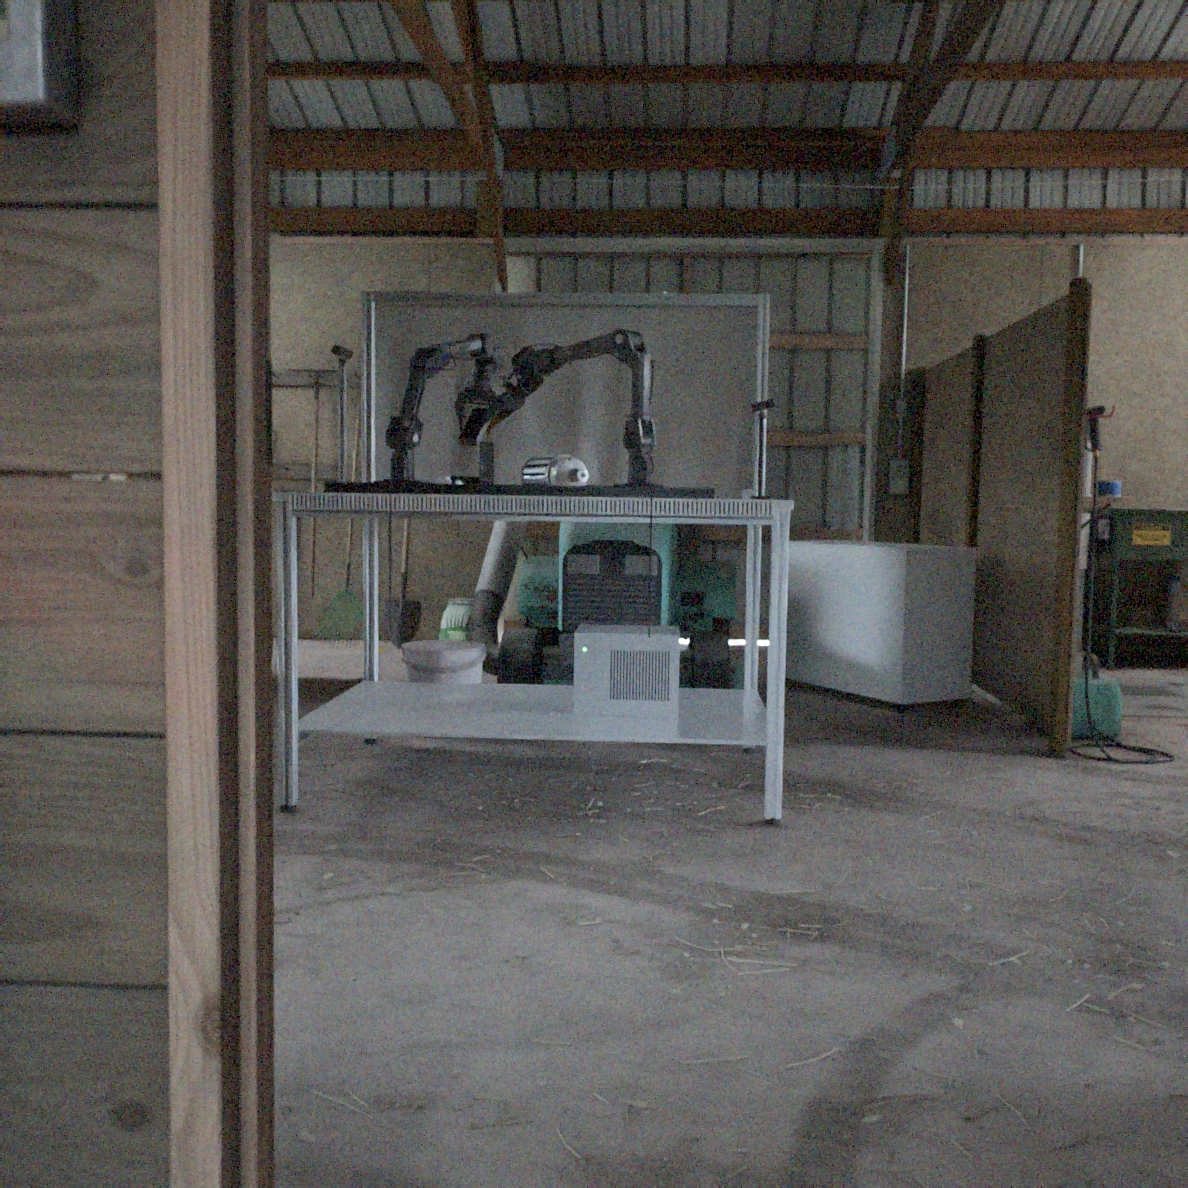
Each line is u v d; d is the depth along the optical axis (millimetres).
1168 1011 2248
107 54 837
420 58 6853
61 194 846
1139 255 7228
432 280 7506
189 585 857
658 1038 2097
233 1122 914
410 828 3387
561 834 3344
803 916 2722
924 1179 1677
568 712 3909
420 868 3027
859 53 6686
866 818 3571
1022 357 5170
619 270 7705
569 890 2875
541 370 3610
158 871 880
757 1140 1771
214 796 868
